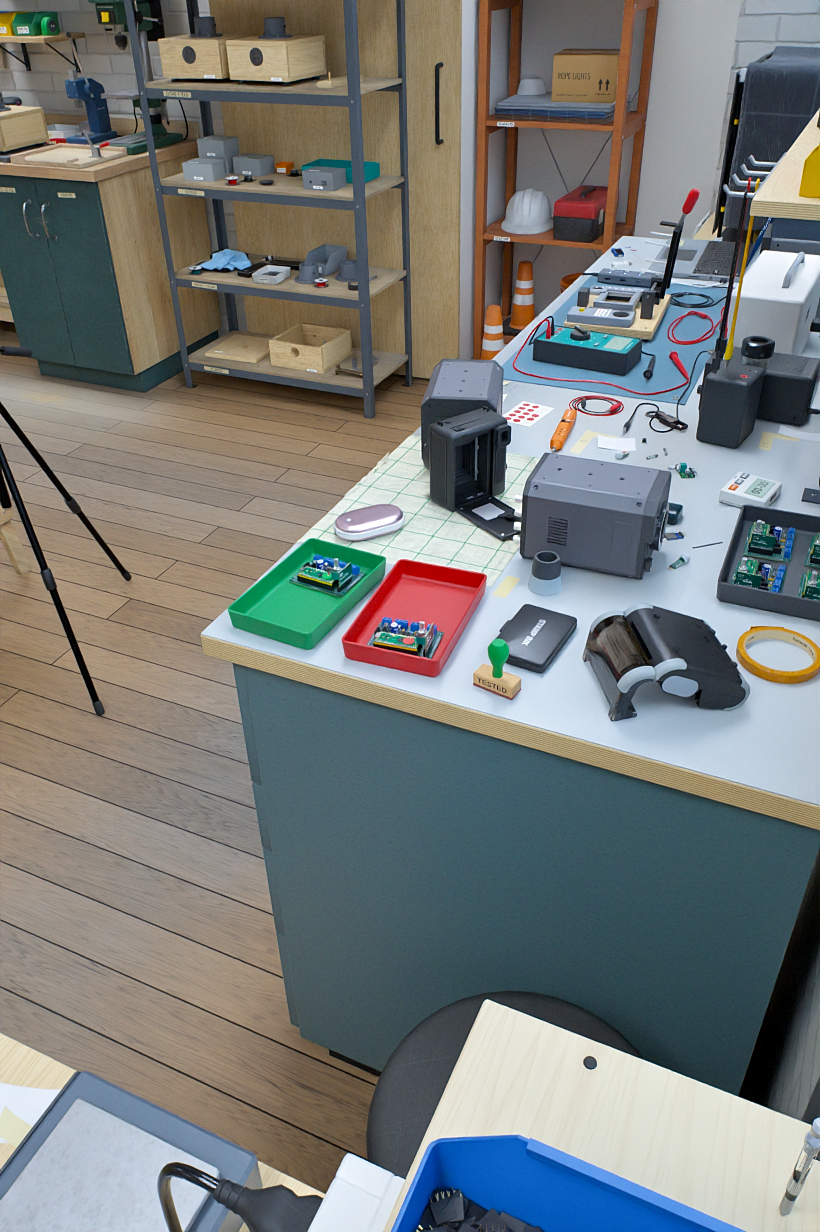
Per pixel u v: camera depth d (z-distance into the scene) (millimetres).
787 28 3048
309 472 3507
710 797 968
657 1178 428
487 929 1257
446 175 3675
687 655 1007
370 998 1475
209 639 1164
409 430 3785
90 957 1850
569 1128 447
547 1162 366
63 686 2527
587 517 1204
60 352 4146
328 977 1495
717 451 1540
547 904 1179
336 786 1230
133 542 3126
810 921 1406
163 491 3411
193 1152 714
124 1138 710
